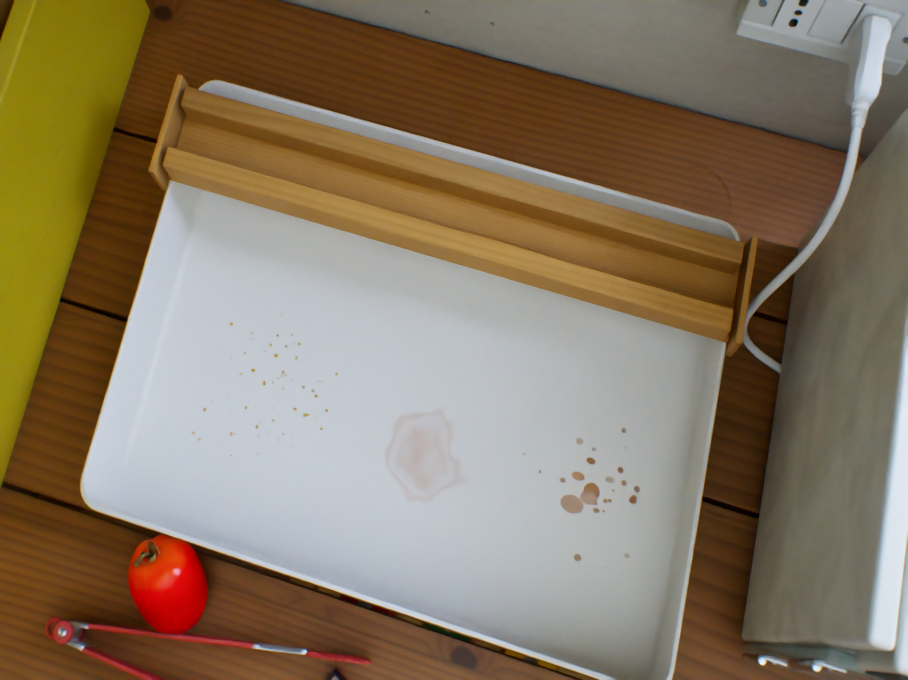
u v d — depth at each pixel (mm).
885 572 527
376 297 868
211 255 884
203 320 870
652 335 850
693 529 747
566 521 818
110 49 883
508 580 809
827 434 662
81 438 855
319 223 813
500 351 853
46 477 848
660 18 797
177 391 857
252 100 857
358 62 925
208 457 842
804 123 869
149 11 943
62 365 870
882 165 660
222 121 817
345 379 853
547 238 799
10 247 787
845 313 677
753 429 832
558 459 829
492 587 808
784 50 786
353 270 875
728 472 825
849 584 564
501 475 828
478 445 835
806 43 680
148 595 760
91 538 835
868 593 532
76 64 831
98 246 894
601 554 810
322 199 788
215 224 890
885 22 629
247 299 873
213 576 824
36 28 763
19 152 773
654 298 758
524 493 824
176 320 871
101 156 906
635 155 892
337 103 916
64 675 811
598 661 792
